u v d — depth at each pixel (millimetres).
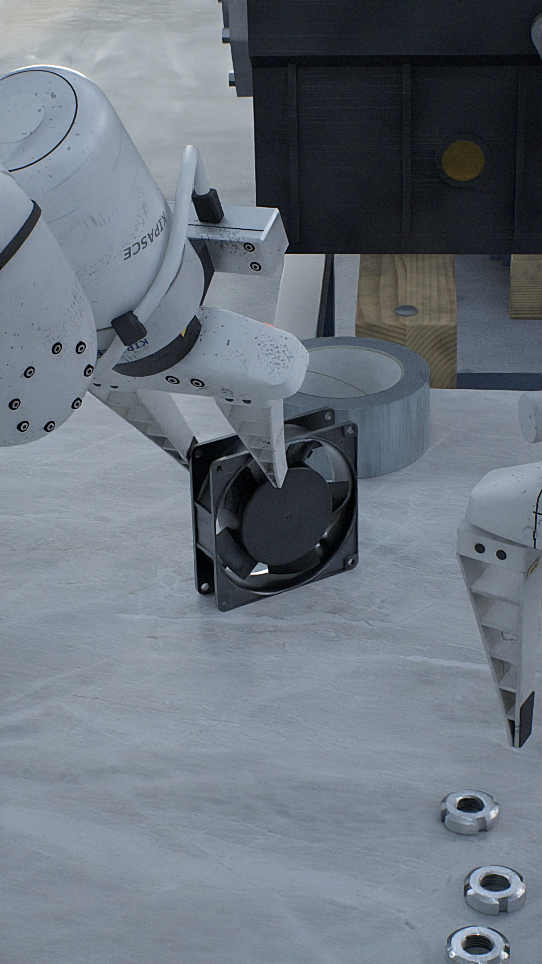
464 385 1586
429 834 906
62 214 824
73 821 922
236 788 941
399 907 861
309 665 1035
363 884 876
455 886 873
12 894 876
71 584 1116
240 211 973
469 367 3126
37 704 1009
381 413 1204
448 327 1549
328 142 1640
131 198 847
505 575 824
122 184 838
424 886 873
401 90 1615
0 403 778
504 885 870
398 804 927
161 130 4269
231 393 948
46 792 942
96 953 840
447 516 1175
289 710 999
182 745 974
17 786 947
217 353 940
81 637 1066
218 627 1071
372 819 917
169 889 876
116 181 834
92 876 886
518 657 823
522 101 1604
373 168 1648
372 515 1179
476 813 906
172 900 869
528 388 1577
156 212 870
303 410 1204
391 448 1219
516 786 937
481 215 1660
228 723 990
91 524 1178
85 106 820
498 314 3314
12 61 4799
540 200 1650
